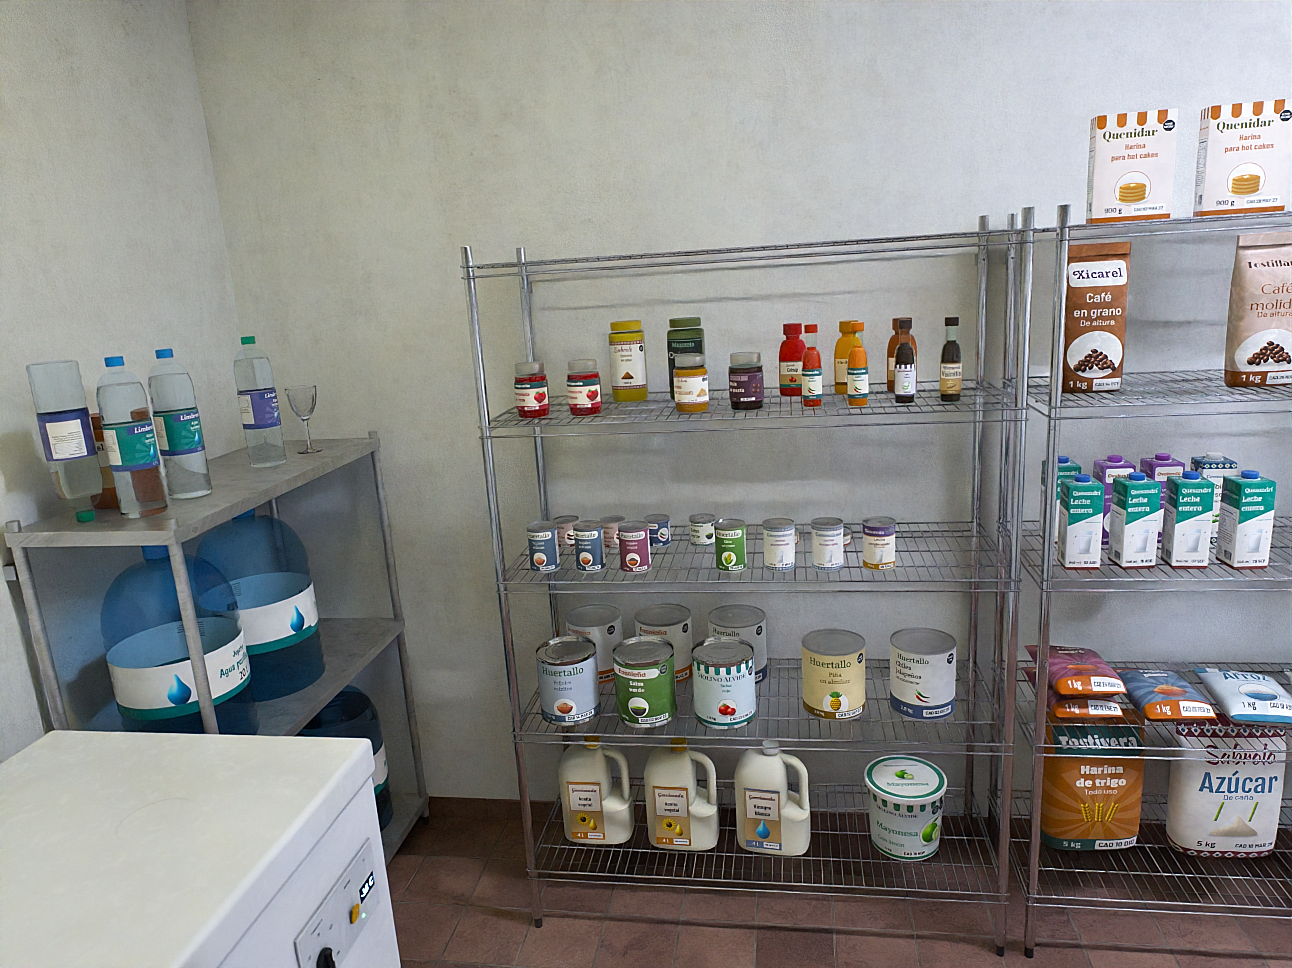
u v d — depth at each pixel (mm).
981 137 2159
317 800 1462
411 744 2777
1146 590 1899
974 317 2262
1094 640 2417
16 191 1840
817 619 2524
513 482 2565
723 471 2461
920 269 2254
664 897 2448
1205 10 2024
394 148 2383
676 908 2404
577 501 2549
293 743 1641
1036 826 2071
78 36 2012
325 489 2663
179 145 2339
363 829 1630
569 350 2445
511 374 2487
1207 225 2130
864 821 2644
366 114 2373
